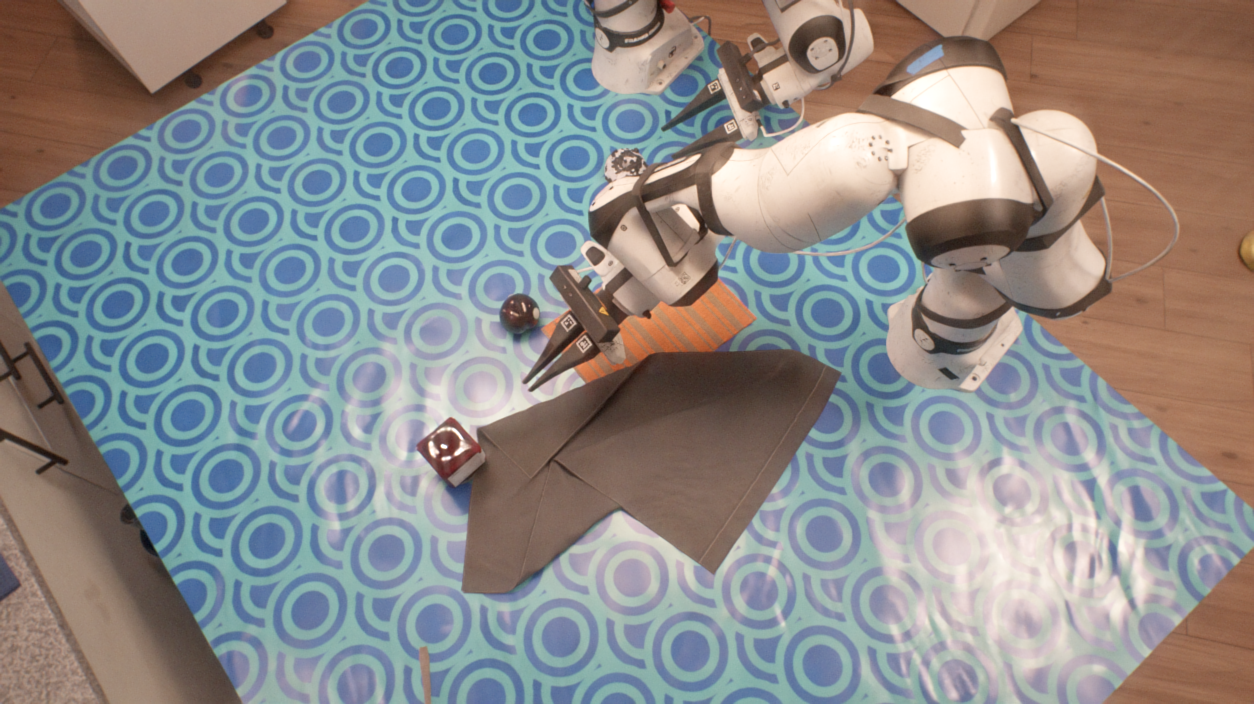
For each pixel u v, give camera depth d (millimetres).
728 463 1327
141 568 1602
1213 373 2190
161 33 2453
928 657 1205
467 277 1480
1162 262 2325
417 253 1503
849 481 1312
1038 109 2548
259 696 1212
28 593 1180
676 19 1599
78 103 2673
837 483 1311
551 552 1267
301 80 1673
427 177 1569
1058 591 1236
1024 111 2547
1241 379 2181
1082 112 2539
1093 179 844
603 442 1332
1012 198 763
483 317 1447
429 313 1454
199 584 1279
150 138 1626
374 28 1723
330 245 1516
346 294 1474
